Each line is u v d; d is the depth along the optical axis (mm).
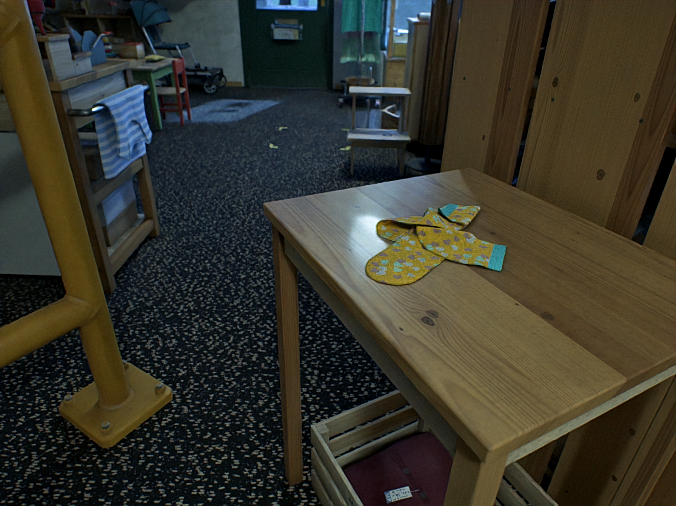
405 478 1023
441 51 2853
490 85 967
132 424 1261
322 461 1017
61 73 1472
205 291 1870
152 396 1341
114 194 1959
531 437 409
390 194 859
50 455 1201
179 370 1482
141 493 1118
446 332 513
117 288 1874
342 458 1140
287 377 968
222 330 1660
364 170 3176
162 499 1106
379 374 1488
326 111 4697
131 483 1140
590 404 439
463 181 927
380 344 519
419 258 650
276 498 1116
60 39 1447
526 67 879
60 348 1557
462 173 969
